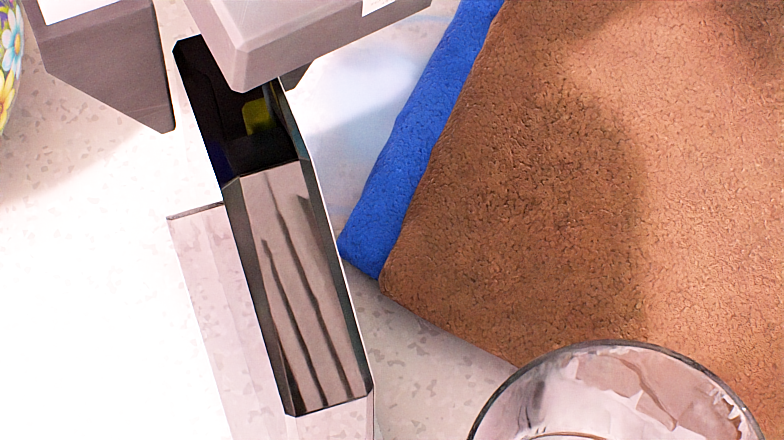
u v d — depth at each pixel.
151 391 0.605
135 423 0.602
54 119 0.630
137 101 0.493
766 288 0.600
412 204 0.612
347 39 0.396
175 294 0.614
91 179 0.624
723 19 0.625
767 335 0.596
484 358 0.610
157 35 0.469
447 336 0.612
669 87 0.618
